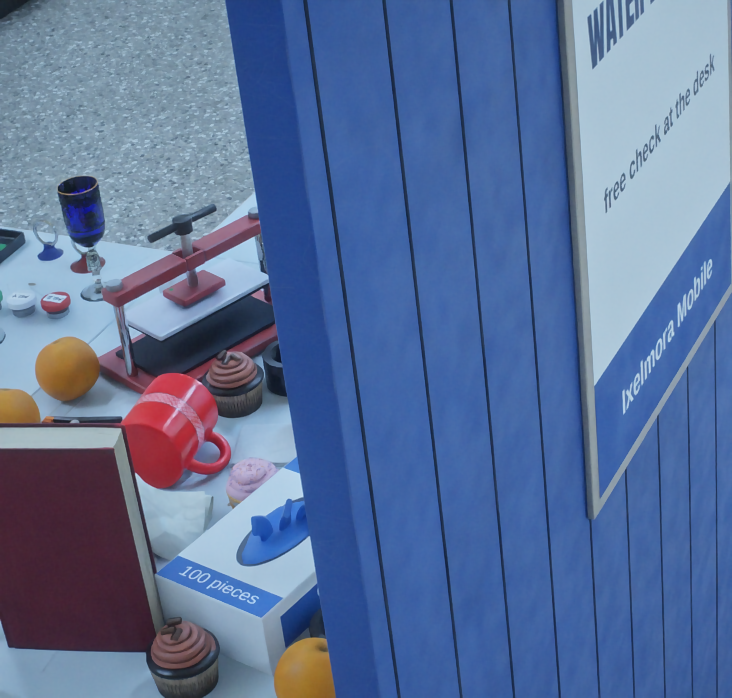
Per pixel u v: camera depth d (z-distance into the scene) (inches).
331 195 45.85
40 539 61.18
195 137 182.78
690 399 78.90
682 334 75.06
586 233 62.53
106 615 62.58
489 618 60.61
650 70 66.24
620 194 65.20
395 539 52.66
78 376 76.79
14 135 188.50
